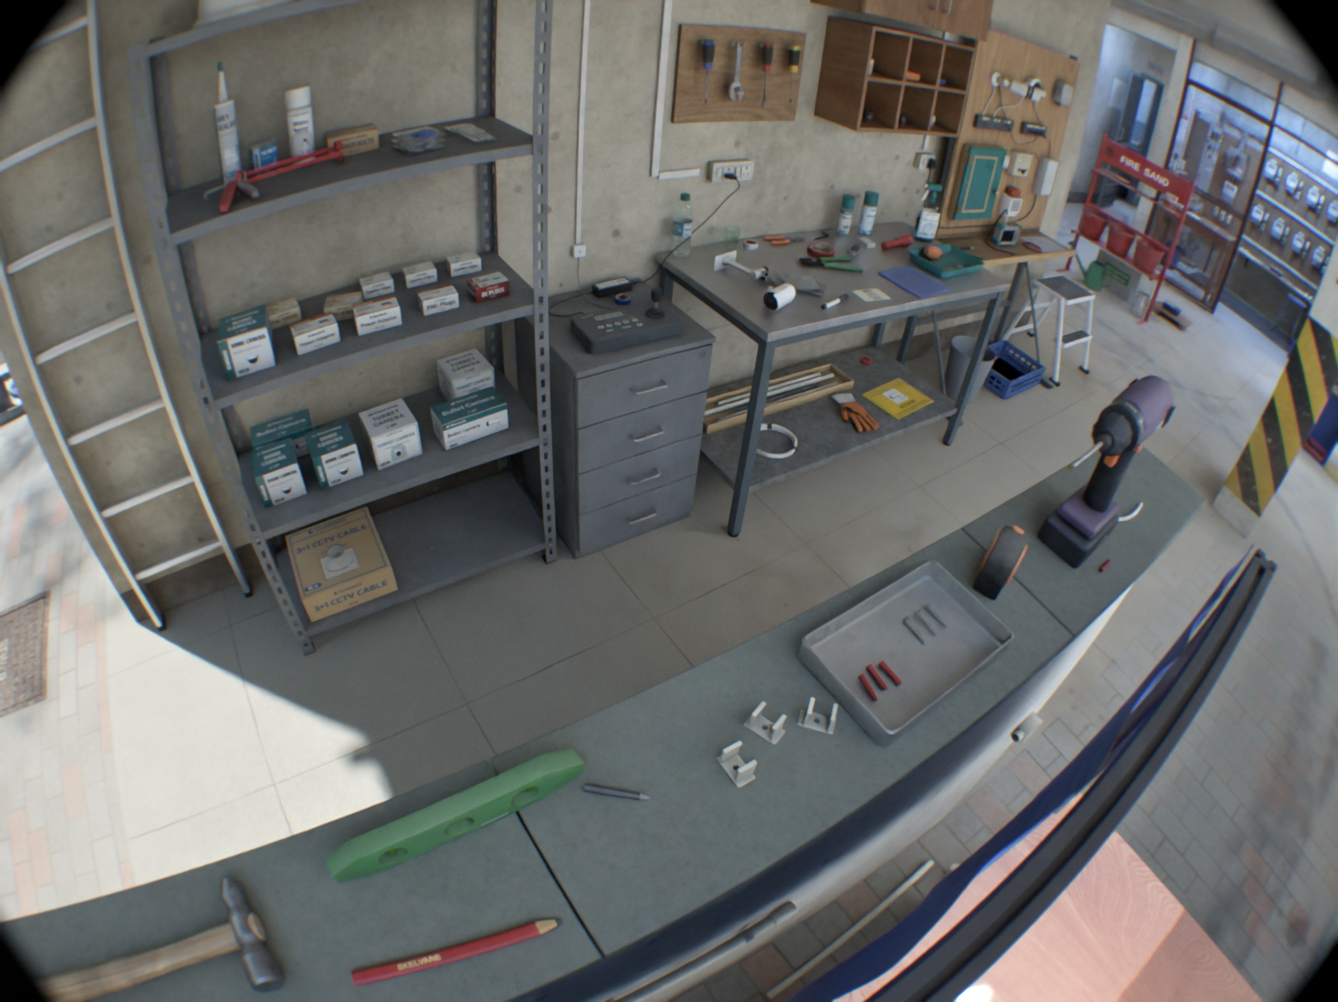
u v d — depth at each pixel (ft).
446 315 5.488
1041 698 4.012
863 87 6.590
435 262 6.289
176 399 5.483
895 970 2.844
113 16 2.961
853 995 2.754
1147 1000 2.504
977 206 9.106
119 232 4.032
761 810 1.845
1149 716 1.721
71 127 3.225
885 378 9.908
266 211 3.924
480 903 1.581
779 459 8.352
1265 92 11.980
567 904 1.609
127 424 5.267
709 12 5.878
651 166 6.819
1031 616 2.410
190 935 1.326
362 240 5.717
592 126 6.199
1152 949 2.740
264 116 4.429
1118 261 15.551
